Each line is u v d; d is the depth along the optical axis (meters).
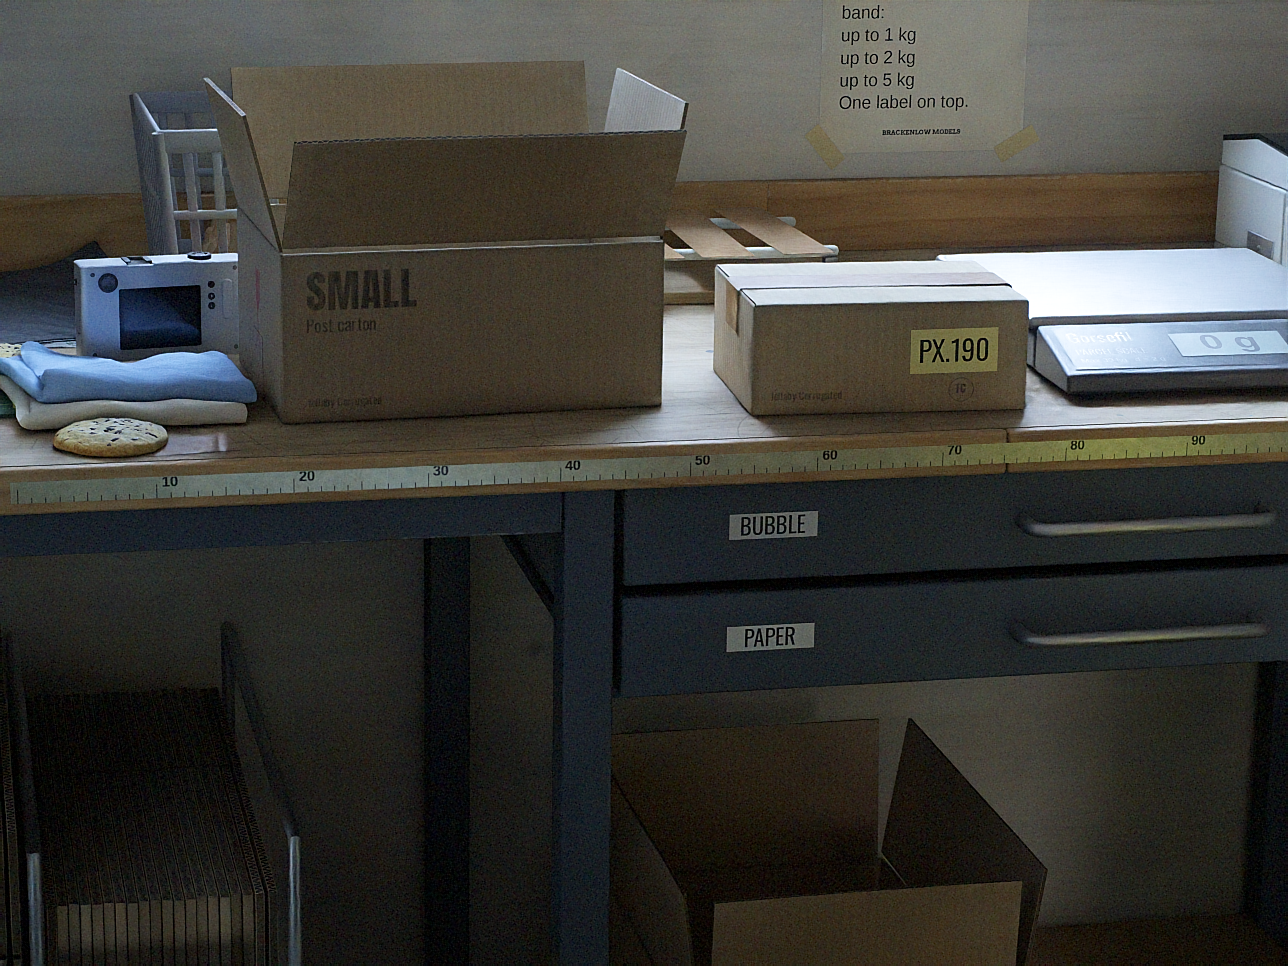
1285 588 2.560
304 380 2.415
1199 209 3.218
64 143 2.971
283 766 3.174
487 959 3.275
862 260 3.101
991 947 2.692
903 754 3.066
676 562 2.440
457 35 3.027
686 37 3.076
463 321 2.437
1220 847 3.431
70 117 2.966
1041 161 3.188
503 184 2.384
